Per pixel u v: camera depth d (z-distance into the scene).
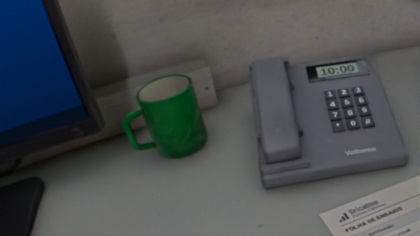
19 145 0.424
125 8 0.588
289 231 0.481
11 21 0.343
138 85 0.618
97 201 0.539
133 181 0.563
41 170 0.603
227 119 0.657
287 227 0.486
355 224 0.483
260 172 0.527
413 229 0.473
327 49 0.770
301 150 0.539
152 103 0.523
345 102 0.573
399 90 0.691
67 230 0.504
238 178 0.552
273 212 0.504
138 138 0.640
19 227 0.496
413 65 0.755
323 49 0.767
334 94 0.580
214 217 0.504
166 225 0.499
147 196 0.539
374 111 0.570
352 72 0.604
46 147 0.438
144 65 0.662
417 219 0.483
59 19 0.363
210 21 0.656
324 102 0.577
